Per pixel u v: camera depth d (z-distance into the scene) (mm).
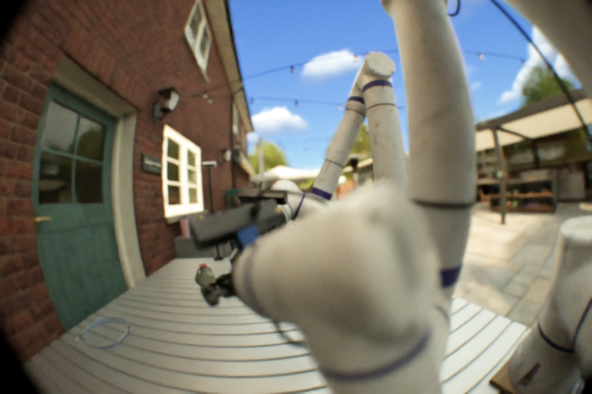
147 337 321
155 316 438
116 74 766
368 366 75
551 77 5782
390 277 70
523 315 663
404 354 76
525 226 2338
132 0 584
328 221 103
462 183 152
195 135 2558
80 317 415
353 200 100
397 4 168
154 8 909
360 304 70
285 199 453
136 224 1118
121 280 964
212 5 2204
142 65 1055
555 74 56
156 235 1373
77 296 466
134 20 730
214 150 3614
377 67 563
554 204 2196
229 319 501
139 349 266
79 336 163
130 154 1131
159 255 1359
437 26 141
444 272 160
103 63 601
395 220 92
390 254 76
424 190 175
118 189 1094
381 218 88
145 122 1262
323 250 92
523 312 691
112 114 983
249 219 232
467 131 149
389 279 69
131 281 1046
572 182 2069
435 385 70
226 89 4664
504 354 152
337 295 79
